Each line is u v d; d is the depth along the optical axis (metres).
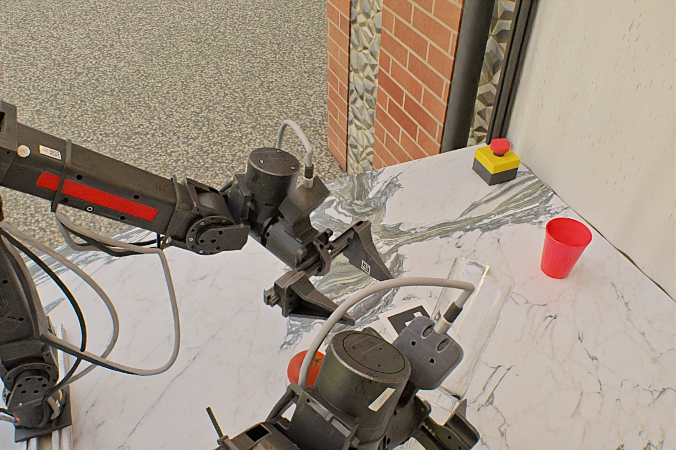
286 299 0.622
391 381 0.385
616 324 0.923
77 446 0.761
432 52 1.728
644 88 0.917
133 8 4.244
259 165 0.645
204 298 0.958
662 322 0.927
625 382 0.842
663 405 0.814
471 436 0.488
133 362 0.861
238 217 0.672
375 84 2.177
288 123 0.631
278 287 0.616
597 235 1.083
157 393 0.822
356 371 0.382
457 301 0.438
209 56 3.649
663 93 0.886
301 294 0.616
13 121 0.529
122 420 0.790
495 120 1.267
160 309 0.939
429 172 1.230
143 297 0.958
